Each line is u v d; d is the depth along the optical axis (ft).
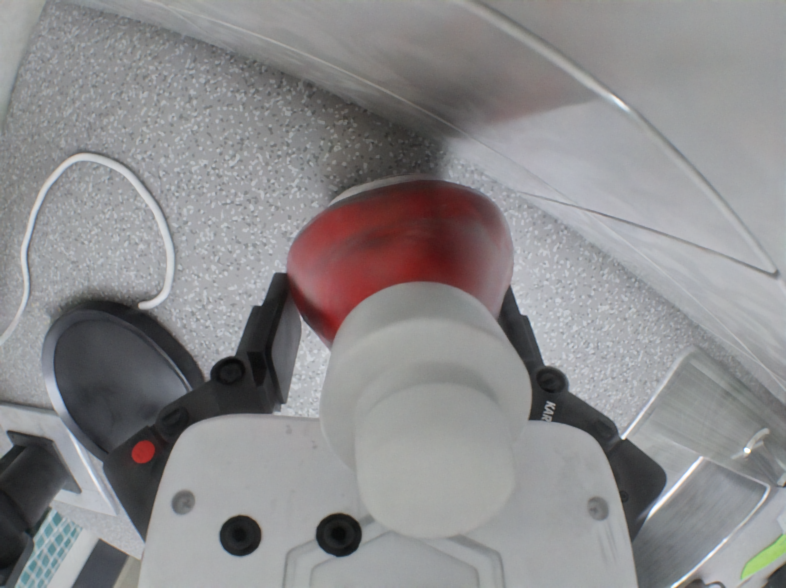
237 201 0.804
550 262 0.864
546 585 0.173
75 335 0.847
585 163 0.280
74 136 0.726
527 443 0.248
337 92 0.668
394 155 0.782
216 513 0.201
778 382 0.630
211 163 0.774
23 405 0.998
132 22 0.646
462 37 0.178
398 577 0.181
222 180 0.787
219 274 0.857
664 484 0.280
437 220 0.315
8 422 0.989
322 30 0.283
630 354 0.954
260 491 0.214
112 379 0.892
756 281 0.225
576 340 0.933
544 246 0.851
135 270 0.848
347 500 0.214
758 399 1.045
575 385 0.979
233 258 0.846
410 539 0.199
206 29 0.495
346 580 0.178
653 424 1.038
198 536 0.188
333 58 0.382
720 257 0.251
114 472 0.270
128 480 0.268
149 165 0.767
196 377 0.912
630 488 0.282
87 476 1.055
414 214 0.332
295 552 0.189
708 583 1.552
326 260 0.306
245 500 0.209
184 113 0.733
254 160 0.776
